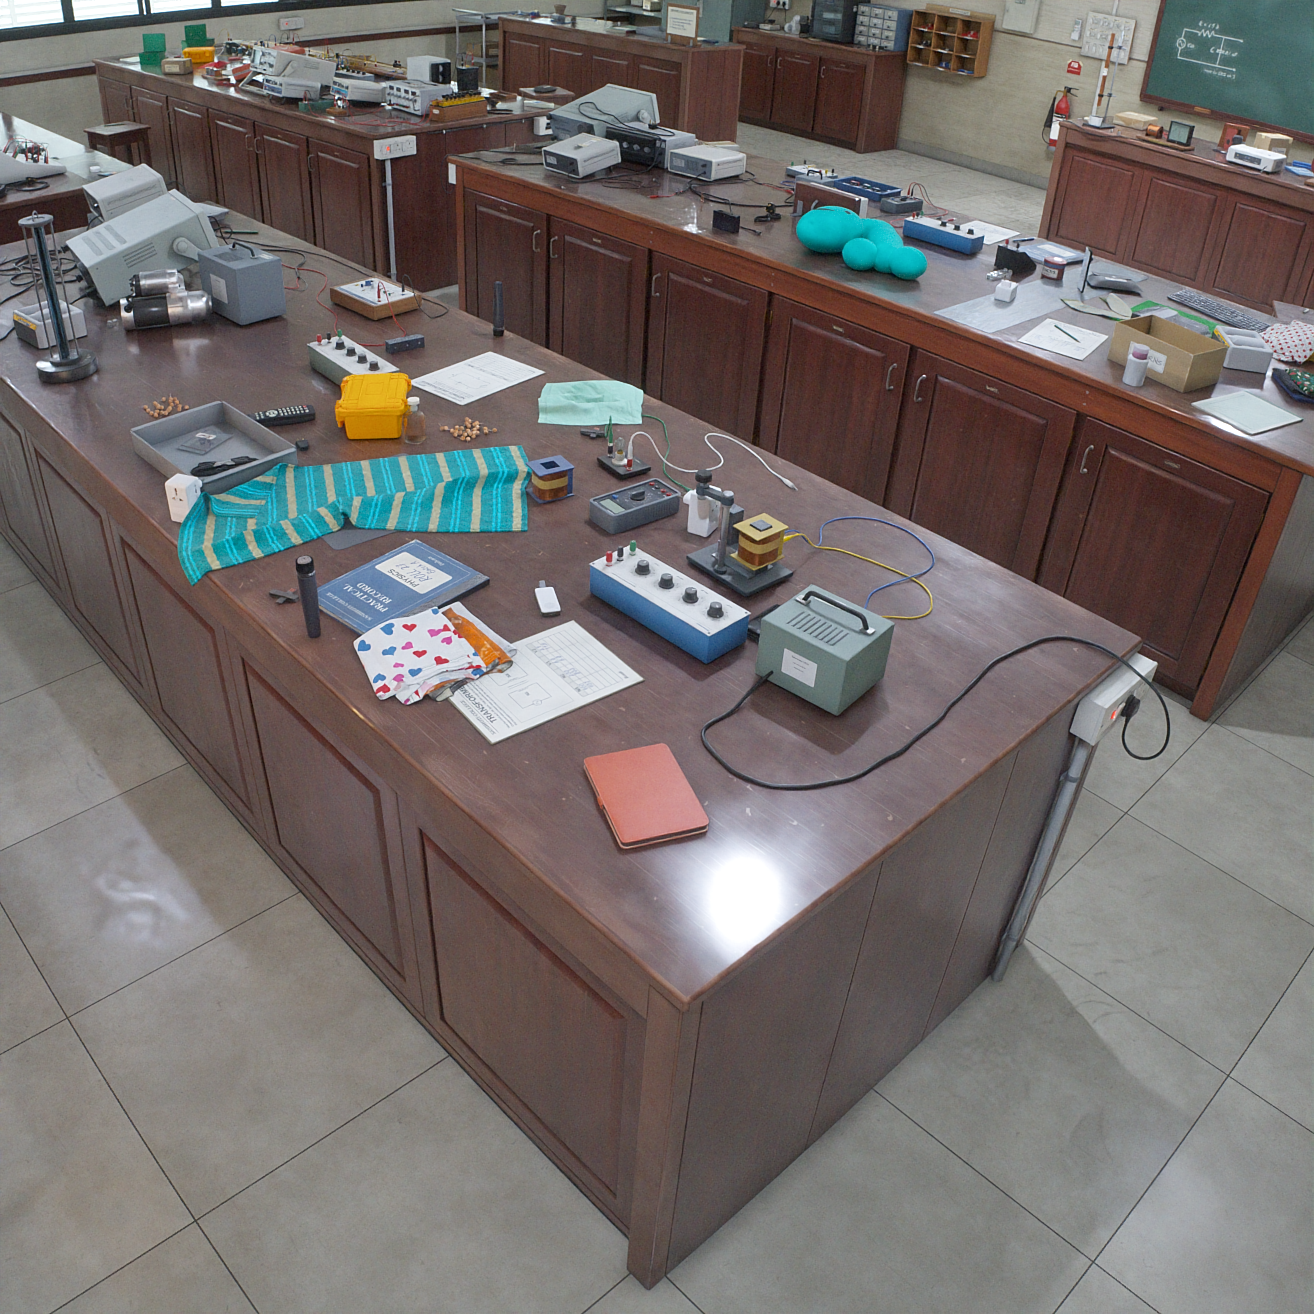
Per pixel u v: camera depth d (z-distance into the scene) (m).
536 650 2.012
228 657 2.340
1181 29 7.774
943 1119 2.284
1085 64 8.438
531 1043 1.933
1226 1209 2.116
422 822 1.900
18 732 3.082
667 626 2.036
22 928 2.532
